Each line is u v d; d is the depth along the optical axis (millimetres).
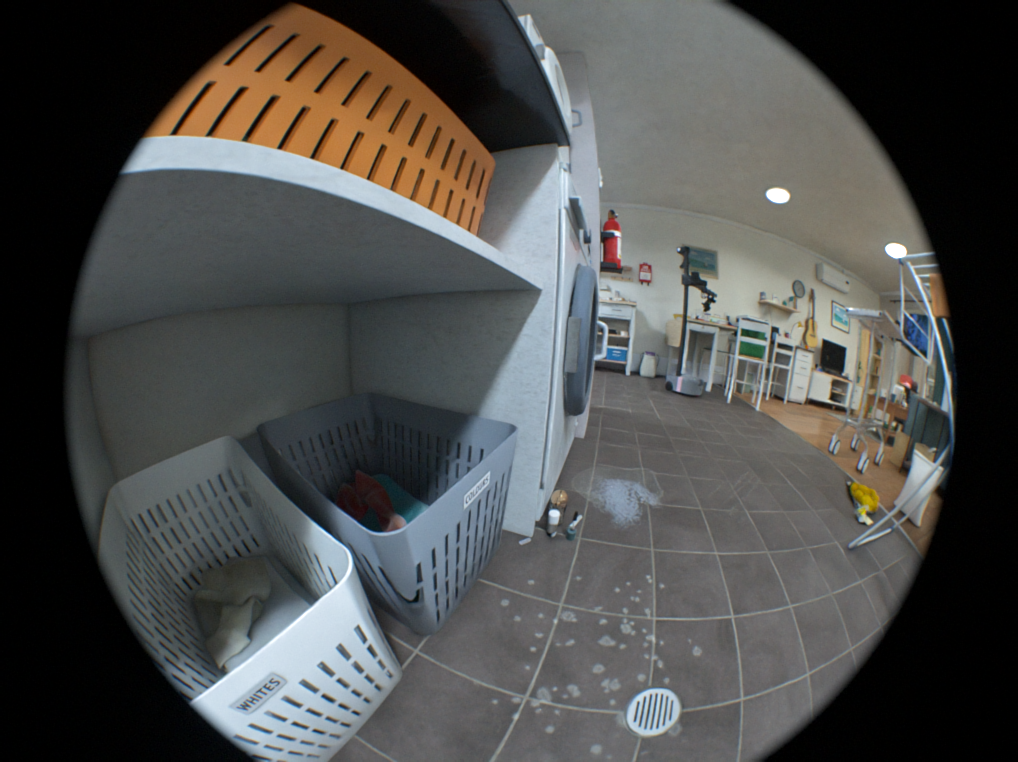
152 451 138
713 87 439
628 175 2057
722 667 151
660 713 117
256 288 224
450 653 266
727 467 825
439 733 118
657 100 828
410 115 145
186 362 226
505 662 258
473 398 535
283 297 345
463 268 280
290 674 57
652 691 163
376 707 131
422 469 597
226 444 283
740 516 532
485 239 450
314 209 88
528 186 393
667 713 112
